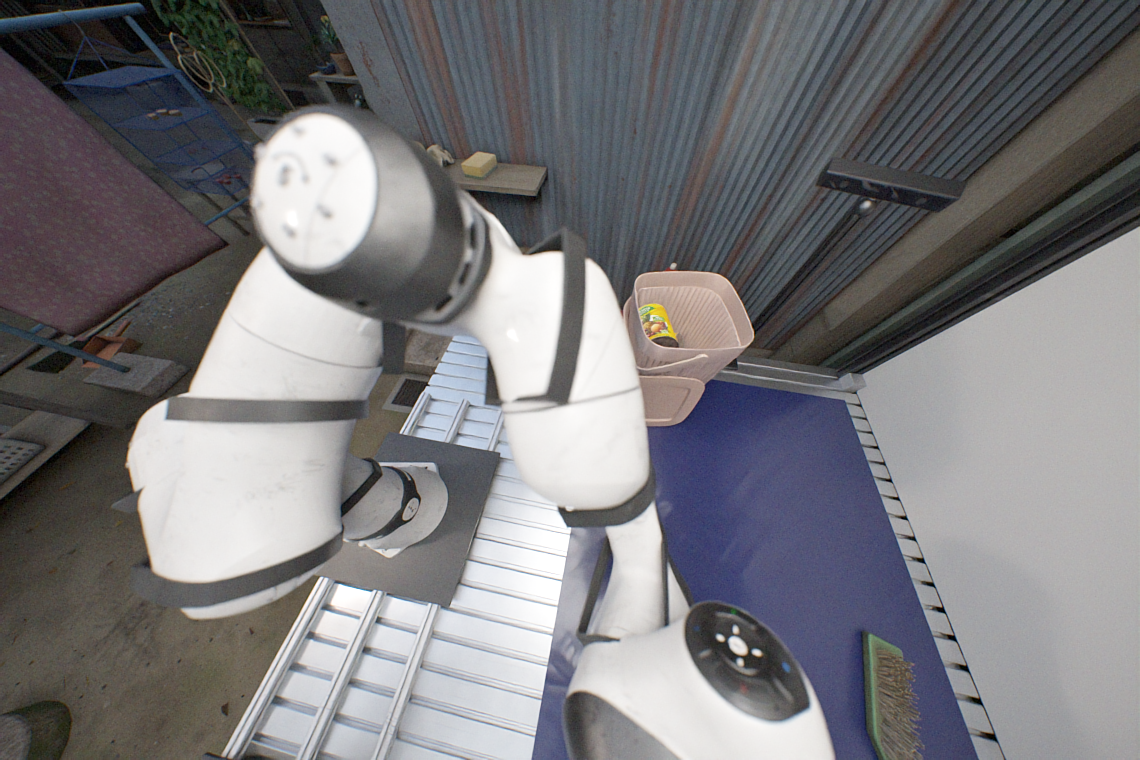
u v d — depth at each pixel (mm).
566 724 193
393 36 677
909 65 580
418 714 429
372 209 115
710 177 818
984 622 457
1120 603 348
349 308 143
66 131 1219
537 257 170
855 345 1117
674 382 531
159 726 914
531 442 162
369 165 114
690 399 579
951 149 681
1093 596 367
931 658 472
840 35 567
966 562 489
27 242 1175
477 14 624
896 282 889
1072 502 394
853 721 432
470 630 482
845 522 581
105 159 1323
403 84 748
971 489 498
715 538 561
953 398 544
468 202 140
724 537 562
